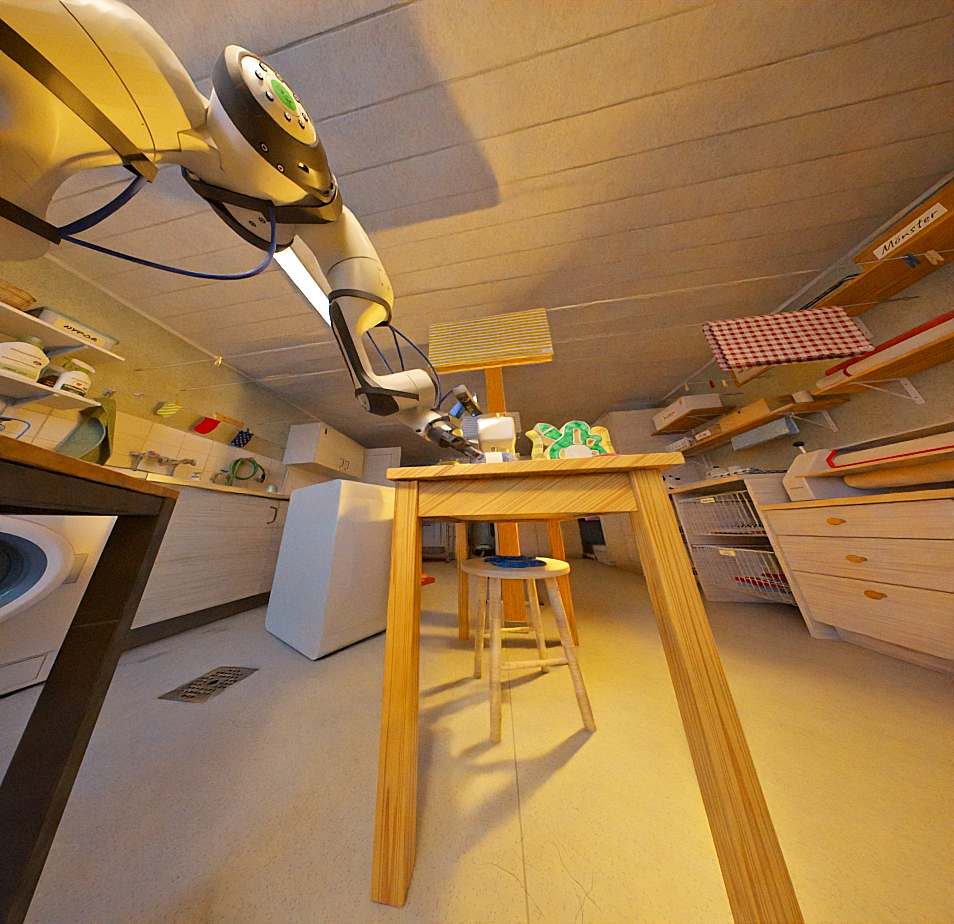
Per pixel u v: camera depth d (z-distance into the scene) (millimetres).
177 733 526
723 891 287
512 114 742
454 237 1054
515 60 658
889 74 686
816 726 519
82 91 208
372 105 725
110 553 256
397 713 337
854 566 810
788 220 1013
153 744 499
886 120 764
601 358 1828
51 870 314
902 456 787
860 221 1020
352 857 322
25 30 183
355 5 585
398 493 444
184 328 1502
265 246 392
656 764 441
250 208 334
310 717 565
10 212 219
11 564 696
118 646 253
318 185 318
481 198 931
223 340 1601
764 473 1159
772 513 1038
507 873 305
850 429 1176
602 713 564
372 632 952
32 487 150
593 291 1306
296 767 446
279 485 2182
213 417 1653
